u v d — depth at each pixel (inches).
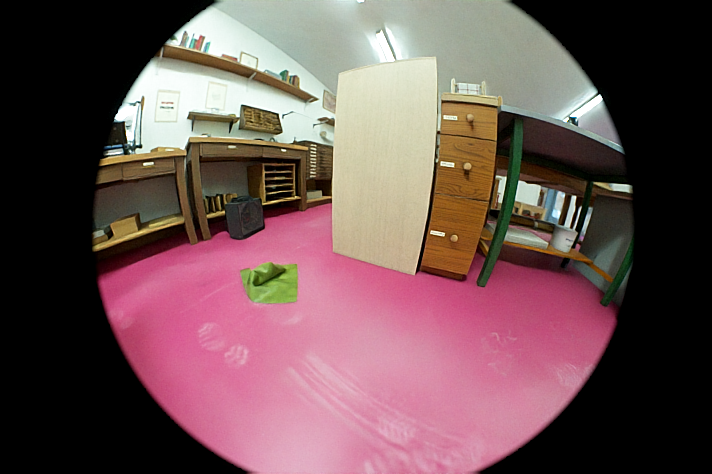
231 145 38.65
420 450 4.88
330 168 95.53
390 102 23.39
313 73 76.99
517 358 10.89
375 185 29.58
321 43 50.74
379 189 29.45
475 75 55.47
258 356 12.47
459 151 21.44
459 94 18.01
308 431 6.40
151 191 27.25
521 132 15.99
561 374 5.91
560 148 16.93
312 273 30.00
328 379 11.70
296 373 11.74
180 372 6.52
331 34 44.82
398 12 29.90
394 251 31.67
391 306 22.81
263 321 17.43
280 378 10.78
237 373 9.72
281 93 66.08
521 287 24.18
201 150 30.24
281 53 52.96
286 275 28.00
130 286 11.54
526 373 8.58
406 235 29.58
